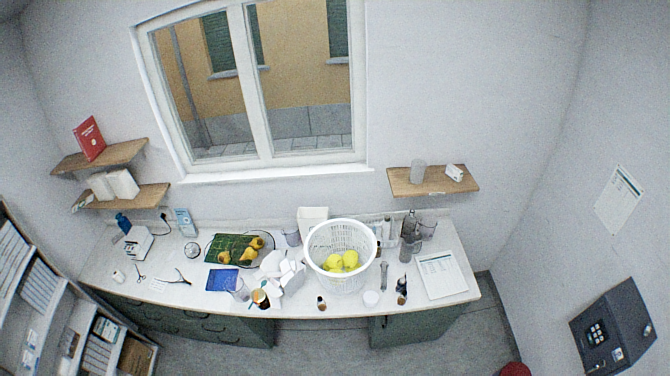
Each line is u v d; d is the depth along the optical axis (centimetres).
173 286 113.7
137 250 120.8
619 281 63.1
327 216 120.4
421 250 128.1
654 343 28.7
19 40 47.8
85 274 111.4
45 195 89.8
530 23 76.3
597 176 84.1
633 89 53.7
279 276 107.4
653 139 46.9
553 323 105.9
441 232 136.3
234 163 125.8
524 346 129.4
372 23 82.1
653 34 32.2
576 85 90.7
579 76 86.9
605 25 58.4
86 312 95.0
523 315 139.1
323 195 133.7
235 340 144.1
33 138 78.5
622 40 51.6
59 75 75.2
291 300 110.3
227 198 133.6
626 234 63.4
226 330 130.0
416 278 115.4
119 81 86.3
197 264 126.0
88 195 119.7
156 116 101.0
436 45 86.8
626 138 63.1
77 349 73.4
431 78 95.5
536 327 121.6
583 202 94.6
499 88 96.9
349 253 113.2
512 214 151.0
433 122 108.3
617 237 69.0
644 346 30.4
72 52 70.3
